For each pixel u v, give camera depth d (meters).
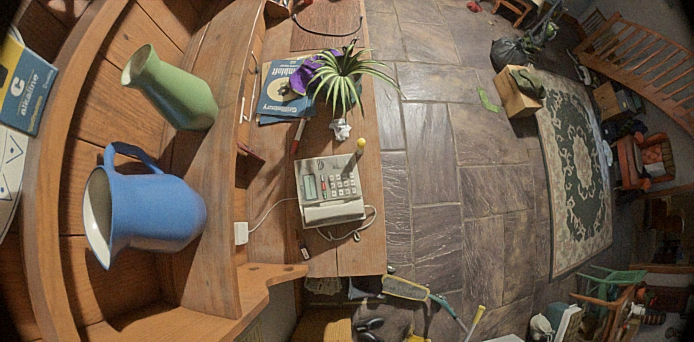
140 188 0.161
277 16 0.819
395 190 1.547
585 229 1.440
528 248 1.445
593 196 1.508
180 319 0.211
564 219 1.471
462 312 1.361
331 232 0.660
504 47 1.549
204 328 0.207
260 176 0.692
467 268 1.430
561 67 1.857
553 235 1.445
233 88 0.322
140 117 0.250
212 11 0.369
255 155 0.614
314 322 1.161
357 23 0.818
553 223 1.468
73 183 0.119
